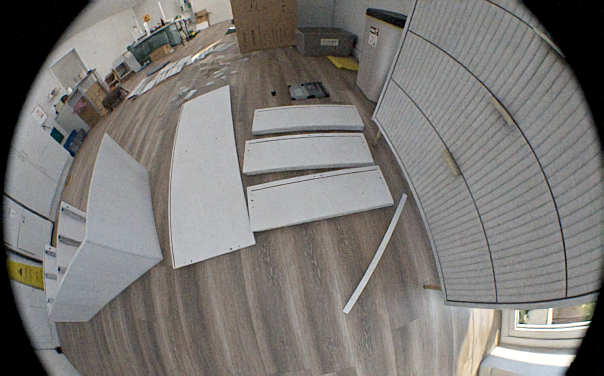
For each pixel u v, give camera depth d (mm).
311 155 712
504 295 187
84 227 451
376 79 758
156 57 1737
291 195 650
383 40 516
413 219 664
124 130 925
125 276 465
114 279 415
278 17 929
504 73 90
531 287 114
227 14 2689
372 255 616
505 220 200
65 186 751
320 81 985
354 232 644
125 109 1094
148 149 802
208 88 997
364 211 672
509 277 181
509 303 167
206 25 2640
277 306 554
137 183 591
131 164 569
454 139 303
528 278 127
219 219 637
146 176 697
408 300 555
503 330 410
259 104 887
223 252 596
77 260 201
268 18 923
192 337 489
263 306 552
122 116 1040
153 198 683
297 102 890
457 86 224
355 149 730
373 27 508
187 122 839
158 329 479
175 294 544
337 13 1044
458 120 268
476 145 242
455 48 164
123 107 1132
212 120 829
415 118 418
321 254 617
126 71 1624
